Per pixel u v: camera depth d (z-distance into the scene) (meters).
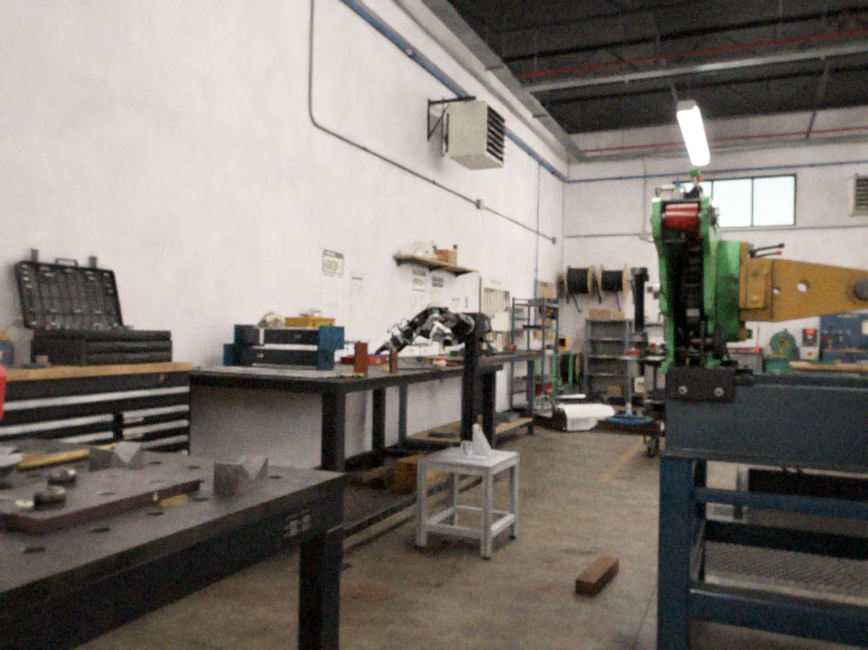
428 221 7.065
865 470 2.075
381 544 3.791
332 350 3.980
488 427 5.424
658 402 2.964
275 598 3.011
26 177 3.138
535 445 7.176
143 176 3.743
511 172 9.488
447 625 2.767
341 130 5.542
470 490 5.107
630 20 7.605
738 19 7.526
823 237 10.531
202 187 4.146
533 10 7.360
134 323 3.702
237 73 4.413
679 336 2.785
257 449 4.649
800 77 9.075
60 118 3.288
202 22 4.126
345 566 3.401
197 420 4.138
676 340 2.671
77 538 0.947
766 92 9.696
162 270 3.874
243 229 4.488
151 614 2.821
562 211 12.093
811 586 3.244
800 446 2.220
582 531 4.107
